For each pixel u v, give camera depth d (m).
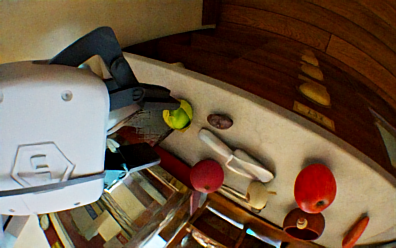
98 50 0.066
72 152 0.062
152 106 0.108
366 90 0.438
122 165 0.124
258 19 0.788
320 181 0.144
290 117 0.187
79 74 0.054
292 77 0.333
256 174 0.268
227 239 0.389
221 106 0.244
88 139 0.067
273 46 0.578
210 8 0.812
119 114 0.367
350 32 0.458
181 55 0.581
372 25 0.320
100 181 0.087
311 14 0.565
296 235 0.242
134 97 0.095
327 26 0.542
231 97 0.222
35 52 0.248
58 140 0.053
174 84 0.283
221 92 0.228
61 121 0.052
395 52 0.265
